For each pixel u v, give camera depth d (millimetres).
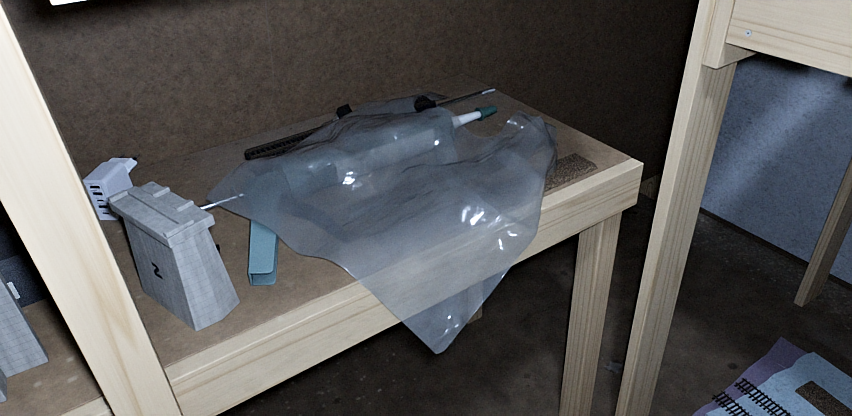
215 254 529
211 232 665
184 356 515
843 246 1297
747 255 1426
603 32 1192
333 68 890
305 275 597
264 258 588
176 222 496
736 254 1430
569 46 1155
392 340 1240
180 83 777
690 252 1442
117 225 683
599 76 1247
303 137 774
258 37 806
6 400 485
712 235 1494
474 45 1022
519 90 1132
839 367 1147
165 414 456
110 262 378
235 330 538
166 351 521
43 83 693
